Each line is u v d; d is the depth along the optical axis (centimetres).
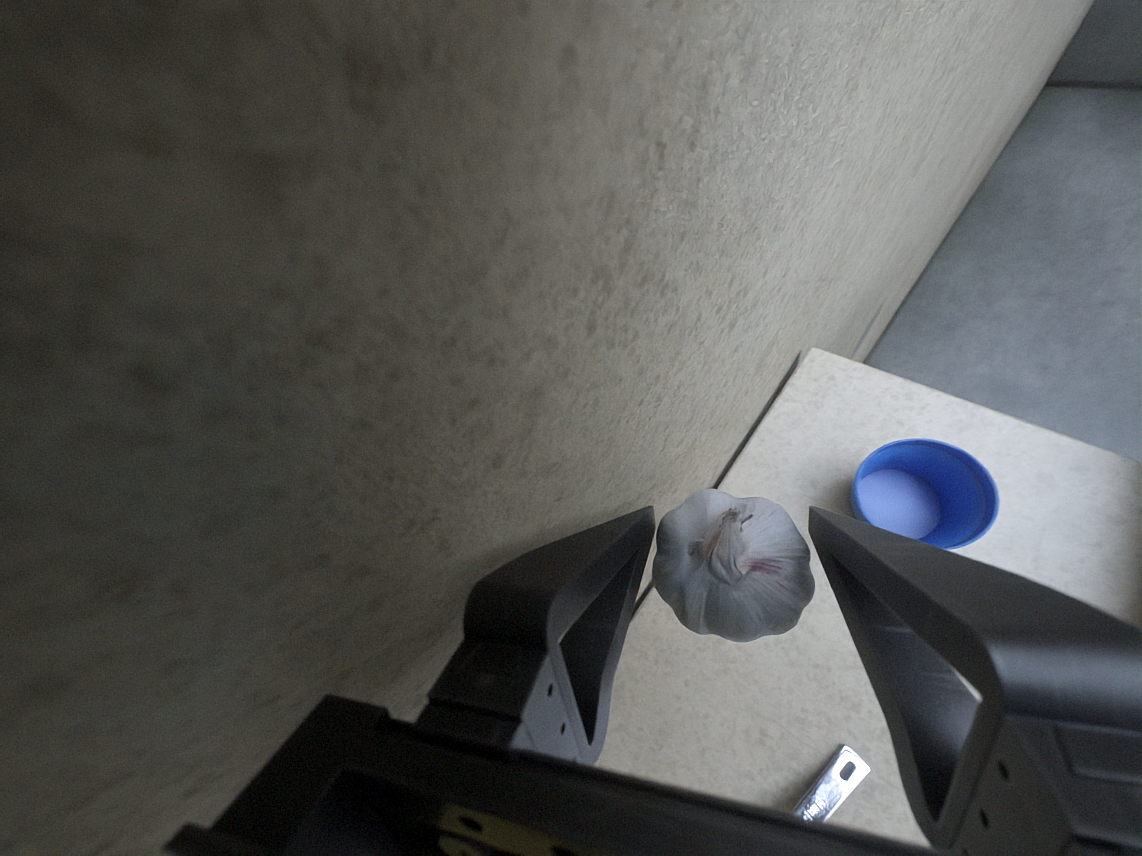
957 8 18.7
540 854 5.4
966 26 21.4
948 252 107.8
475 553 10.4
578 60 6.0
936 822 7.0
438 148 5.1
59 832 5.8
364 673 9.4
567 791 5.4
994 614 5.8
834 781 22.6
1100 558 21.3
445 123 5.1
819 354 29.9
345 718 7.0
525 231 6.7
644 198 8.6
